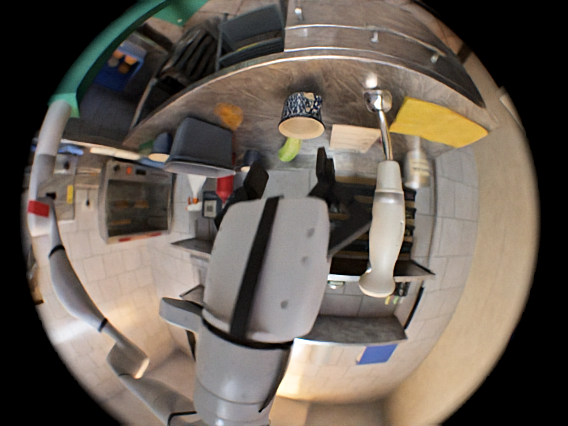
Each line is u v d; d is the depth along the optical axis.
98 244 0.566
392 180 0.192
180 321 0.087
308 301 0.078
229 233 0.122
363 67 0.133
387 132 0.197
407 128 0.258
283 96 0.252
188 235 0.860
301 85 0.213
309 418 0.534
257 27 0.310
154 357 0.798
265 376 0.058
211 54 0.431
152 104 0.775
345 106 0.258
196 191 0.659
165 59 0.267
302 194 0.652
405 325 0.488
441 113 0.139
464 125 0.115
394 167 0.191
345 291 0.621
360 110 0.259
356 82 0.175
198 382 0.053
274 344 0.076
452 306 0.408
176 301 0.104
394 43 0.093
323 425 0.411
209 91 0.216
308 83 0.205
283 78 0.196
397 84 0.139
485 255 0.257
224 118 0.335
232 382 0.051
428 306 0.479
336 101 0.247
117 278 0.707
